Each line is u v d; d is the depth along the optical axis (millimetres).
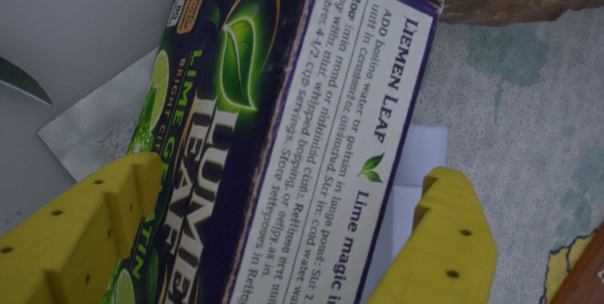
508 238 236
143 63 160
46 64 152
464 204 99
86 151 156
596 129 255
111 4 157
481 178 225
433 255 88
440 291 81
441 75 210
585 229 259
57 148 153
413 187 172
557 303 250
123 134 160
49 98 145
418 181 180
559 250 252
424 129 179
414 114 207
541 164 241
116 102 158
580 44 244
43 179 154
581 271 253
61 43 153
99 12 156
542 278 249
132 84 160
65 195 102
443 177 107
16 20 147
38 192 154
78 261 92
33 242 91
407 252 88
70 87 155
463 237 91
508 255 238
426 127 180
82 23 155
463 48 214
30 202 154
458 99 215
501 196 232
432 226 93
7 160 150
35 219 96
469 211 97
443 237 91
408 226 172
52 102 153
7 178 150
